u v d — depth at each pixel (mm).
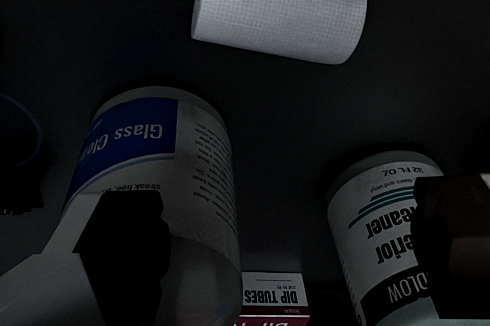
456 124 298
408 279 233
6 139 276
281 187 323
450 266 65
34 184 292
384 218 265
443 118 294
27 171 289
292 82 266
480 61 268
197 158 218
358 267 262
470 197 69
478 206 67
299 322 368
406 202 267
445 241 65
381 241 256
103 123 238
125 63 249
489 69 272
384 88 275
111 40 240
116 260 68
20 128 271
